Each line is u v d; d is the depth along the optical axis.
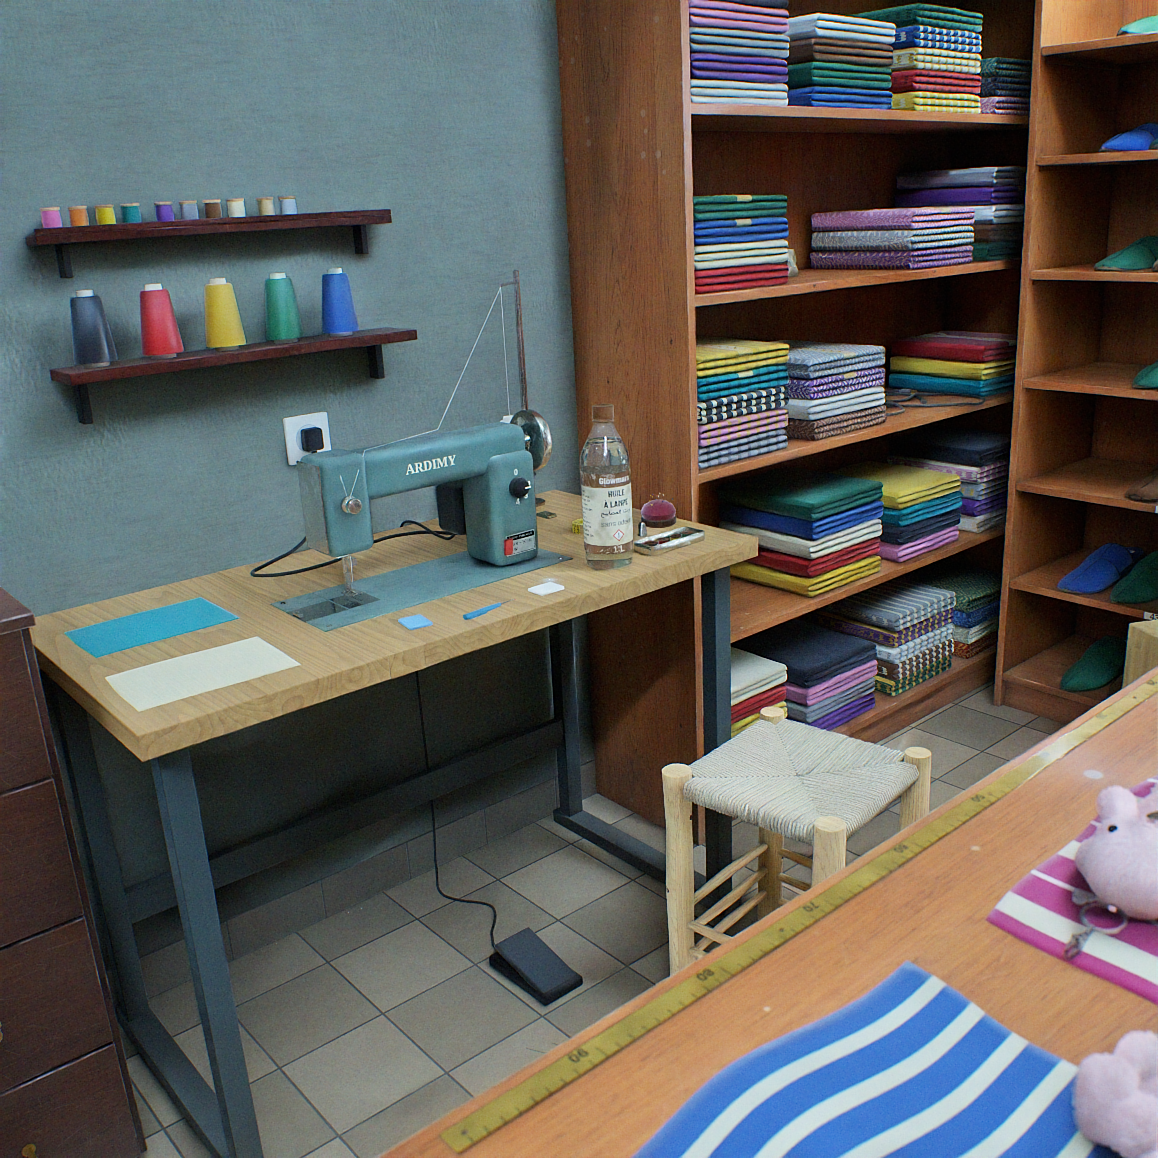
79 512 1.795
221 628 1.678
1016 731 2.895
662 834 2.510
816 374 2.426
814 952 0.695
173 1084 1.791
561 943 2.151
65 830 1.448
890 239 2.575
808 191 2.739
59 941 1.453
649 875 2.355
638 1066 0.609
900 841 0.810
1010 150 2.957
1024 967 0.669
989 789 0.870
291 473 2.022
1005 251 2.809
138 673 1.520
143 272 1.782
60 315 1.714
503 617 1.663
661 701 2.435
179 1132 1.731
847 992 0.658
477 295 2.199
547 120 2.219
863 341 3.000
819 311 2.858
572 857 2.439
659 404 2.222
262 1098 1.795
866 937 0.706
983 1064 0.594
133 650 1.607
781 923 0.722
